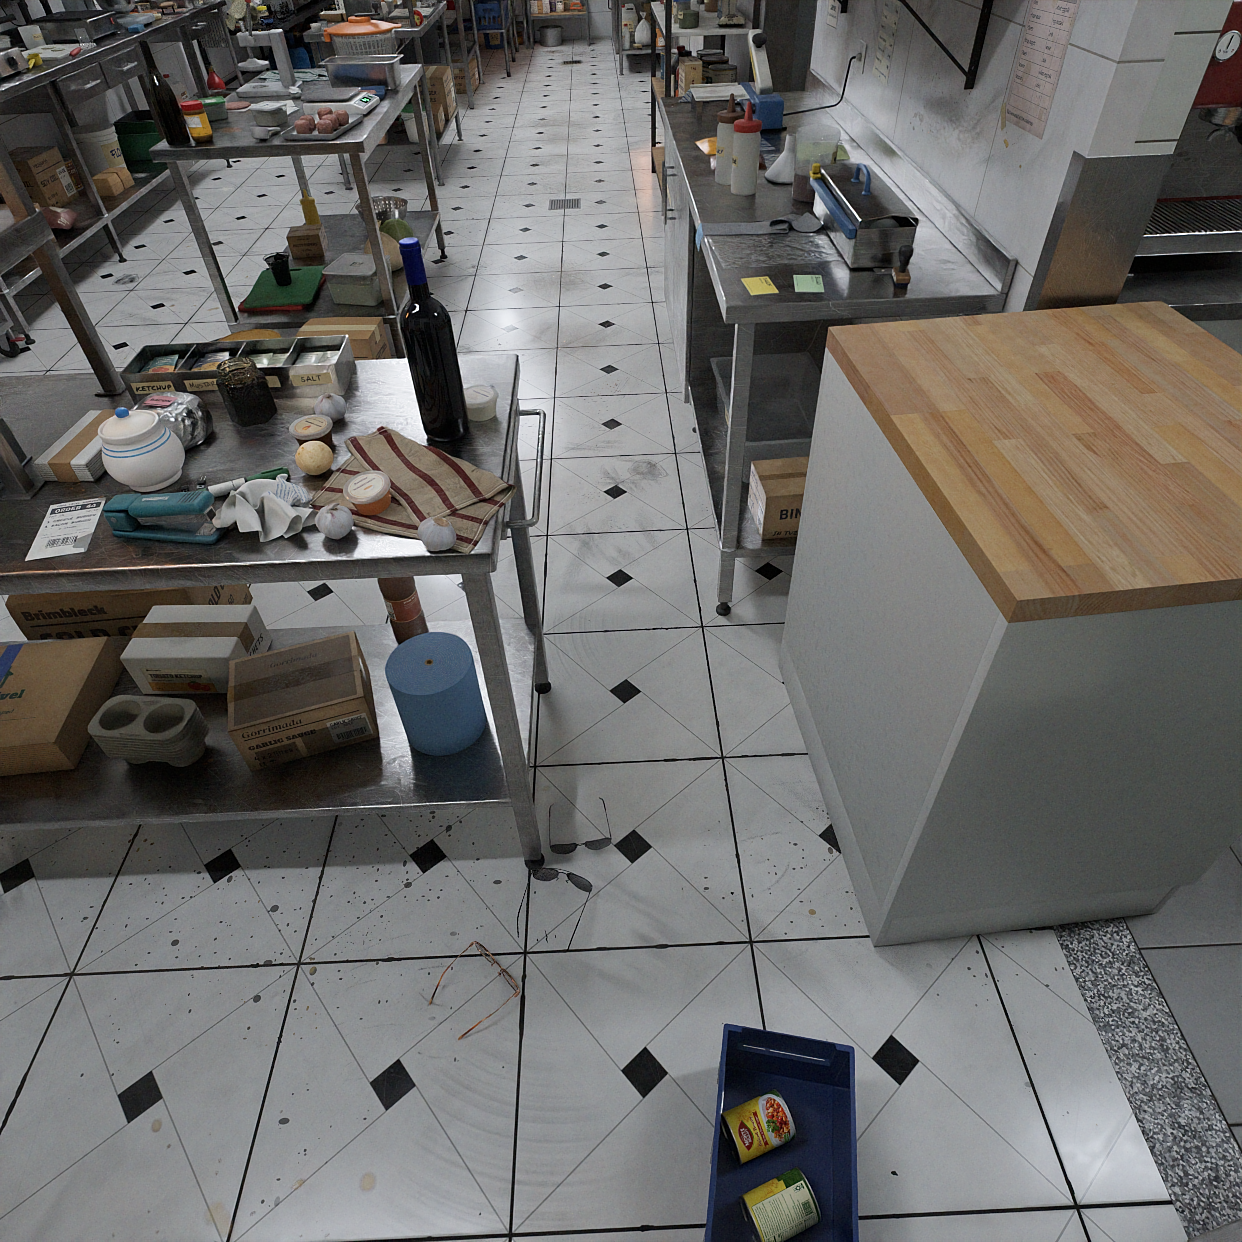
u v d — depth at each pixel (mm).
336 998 1543
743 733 1976
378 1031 1497
